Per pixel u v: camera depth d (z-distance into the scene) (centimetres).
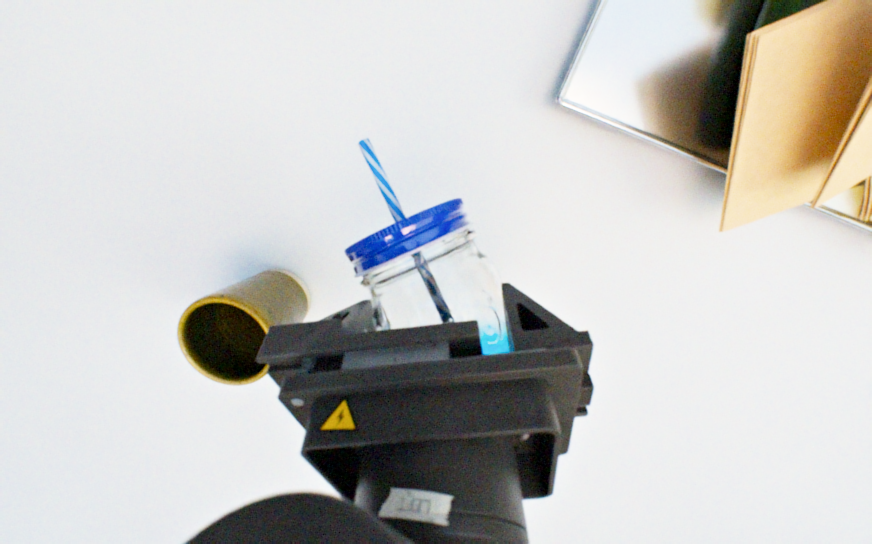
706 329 39.4
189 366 45.1
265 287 33.5
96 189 38.3
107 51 33.8
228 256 39.9
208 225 38.9
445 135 34.5
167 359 45.0
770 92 25.1
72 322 44.0
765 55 23.7
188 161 36.7
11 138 37.0
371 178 36.2
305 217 37.9
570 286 38.7
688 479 46.3
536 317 17.0
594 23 28.7
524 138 34.1
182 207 38.4
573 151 34.2
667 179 34.6
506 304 17.8
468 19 31.3
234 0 31.8
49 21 33.3
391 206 20.8
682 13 30.1
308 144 35.5
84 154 37.1
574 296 39.0
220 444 49.1
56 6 32.8
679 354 40.5
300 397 13.2
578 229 36.6
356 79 33.3
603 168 34.6
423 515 10.1
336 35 32.3
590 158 34.4
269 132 35.3
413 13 31.3
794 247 35.9
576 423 44.5
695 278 37.6
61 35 33.6
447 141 34.6
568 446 16.0
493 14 31.0
